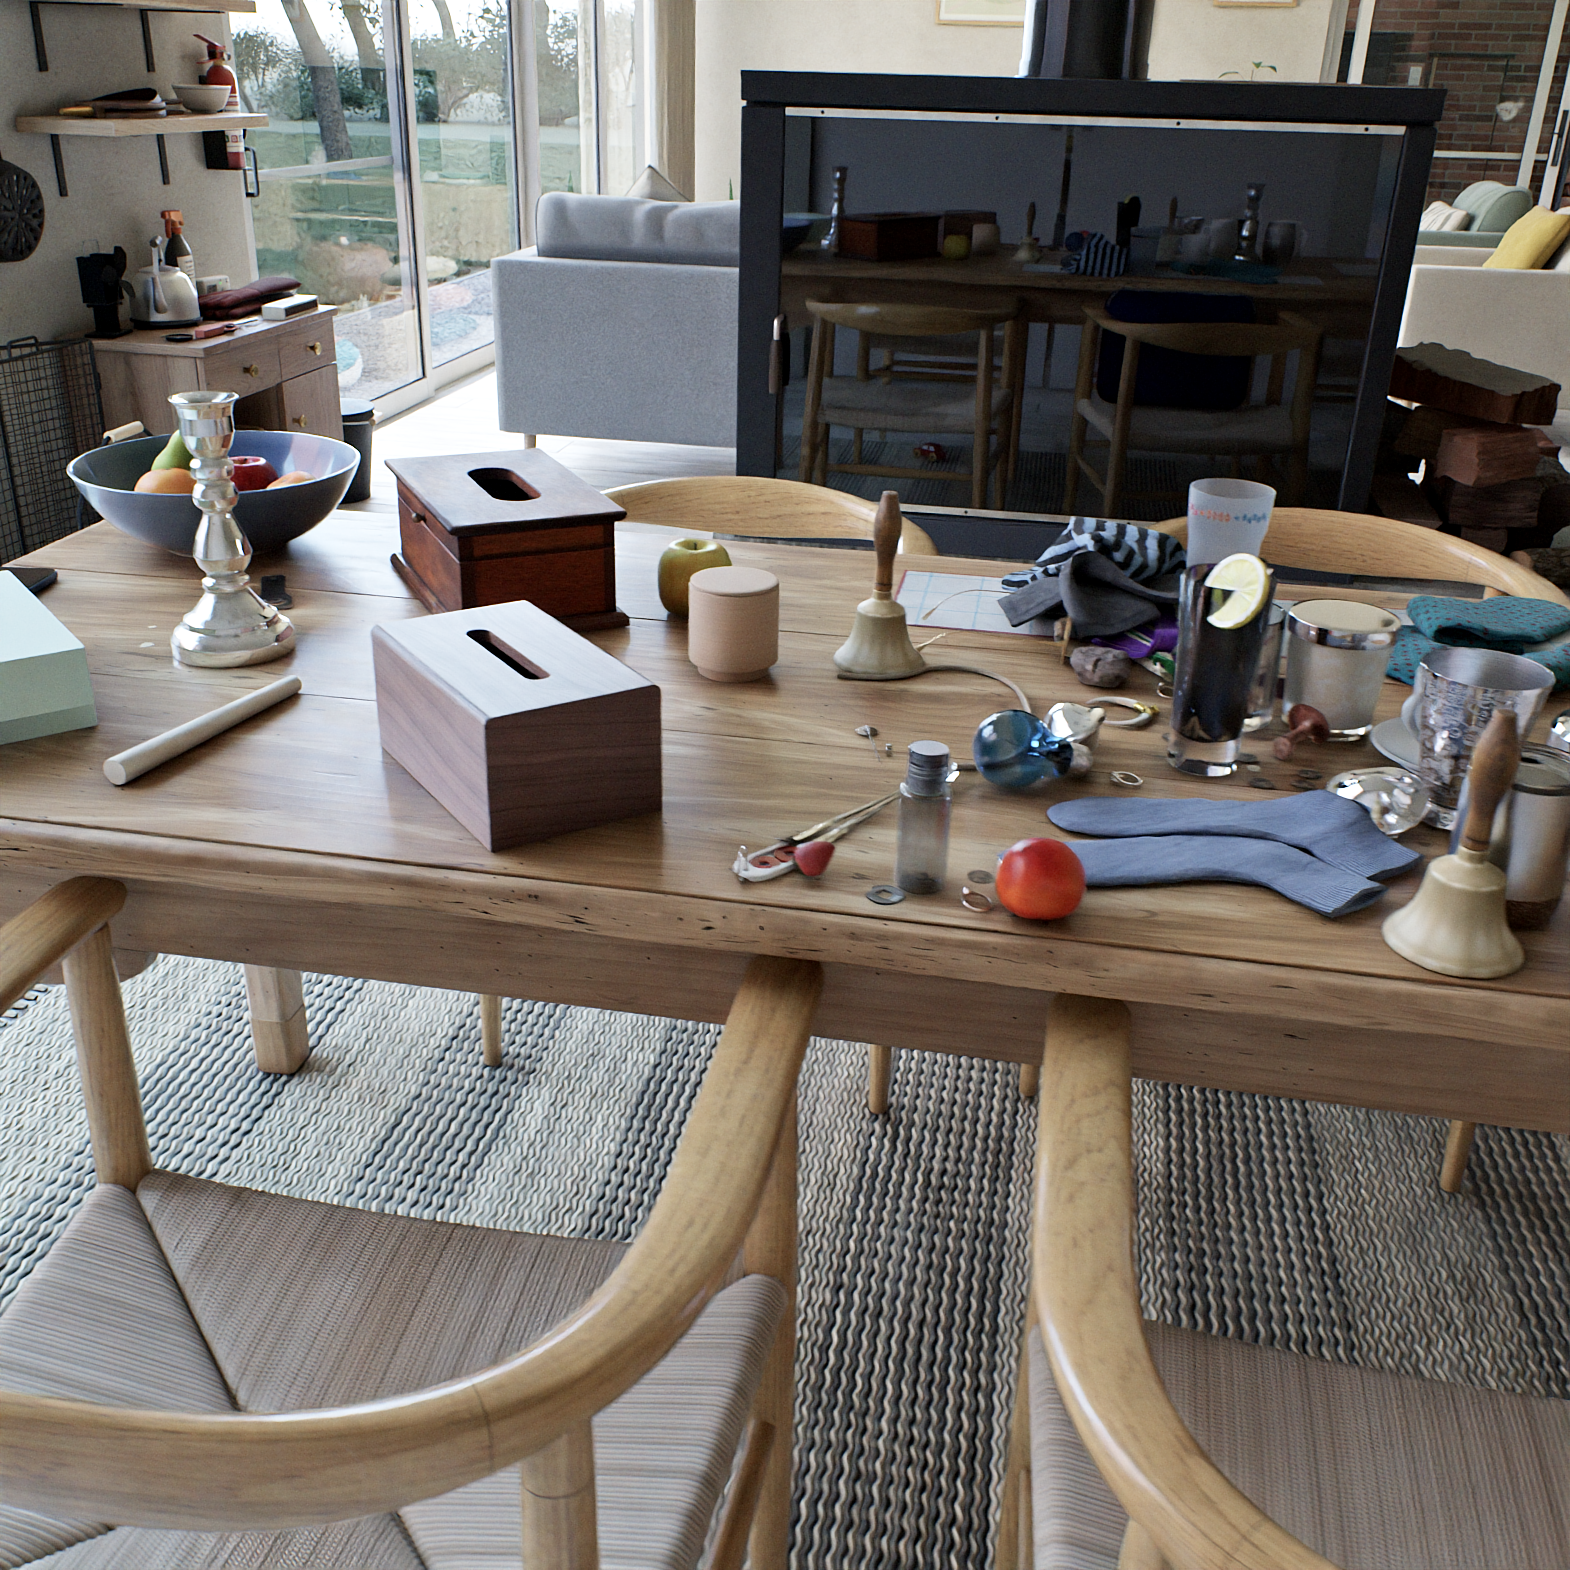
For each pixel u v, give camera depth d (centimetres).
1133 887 104.5
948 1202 188.8
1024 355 297.4
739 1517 111.7
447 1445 68.3
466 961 113.9
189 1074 208.5
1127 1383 72.5
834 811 113.9
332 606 153.3
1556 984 94.7
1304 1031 103.5
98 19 390.4
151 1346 107.7
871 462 311.1
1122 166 281.0
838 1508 148.3
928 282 295.2
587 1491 73.5
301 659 139.7
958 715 131.7
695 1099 206.5
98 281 379.9
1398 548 208.0
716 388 479.1
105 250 402.1
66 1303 109.4
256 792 114.3
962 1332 169.5
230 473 134.9
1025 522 309.9
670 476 520.1
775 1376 117.3
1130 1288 78.8
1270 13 857.4
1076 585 147.9
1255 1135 202.7
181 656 137.8
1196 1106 207.9
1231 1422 103.8
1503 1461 101.9
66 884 113.5
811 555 173.6
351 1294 113.1
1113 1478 69.2
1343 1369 108.5
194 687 132.8
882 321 299.7
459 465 159.7
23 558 165.6
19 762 118.0
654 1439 100.0
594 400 487.5
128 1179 120.4
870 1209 187.6
